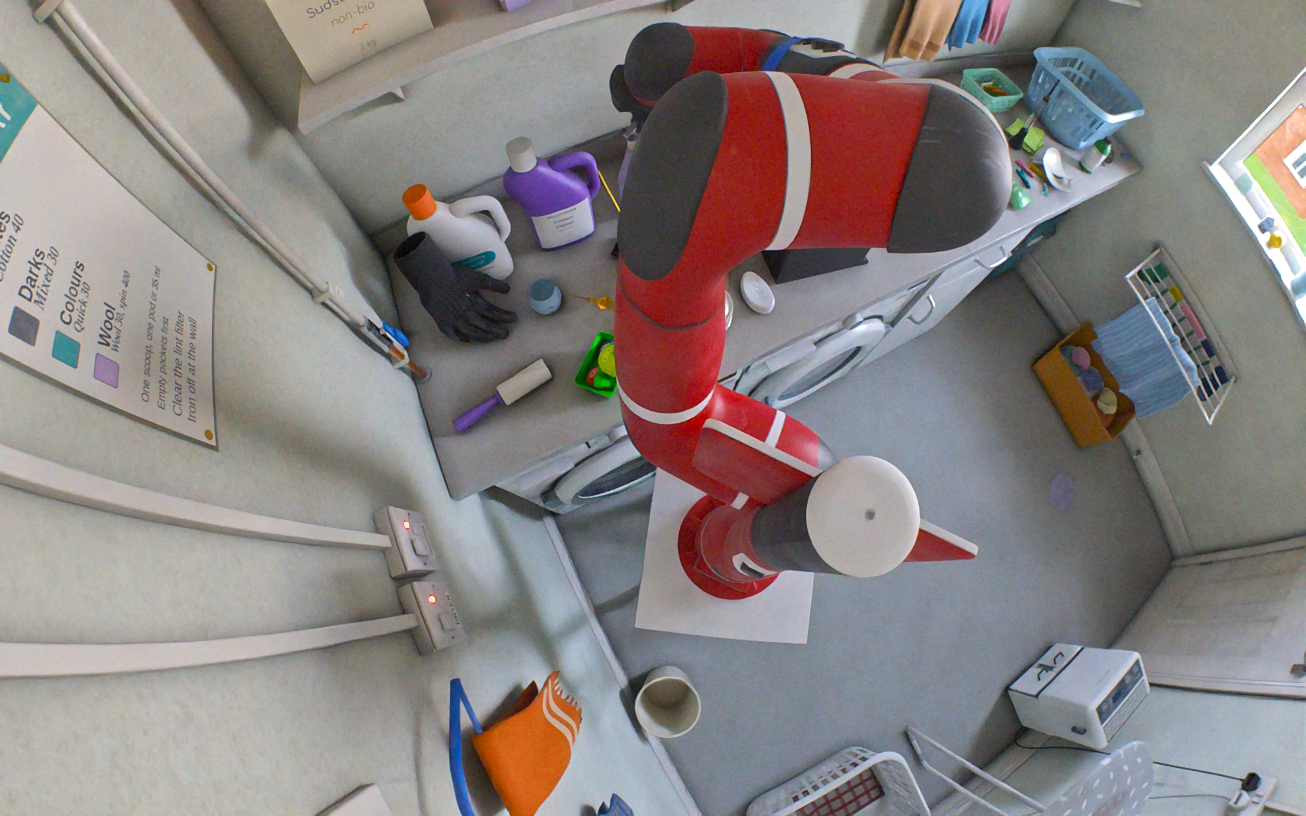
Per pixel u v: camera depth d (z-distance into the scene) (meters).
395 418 0.736
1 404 0.110
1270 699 0.475
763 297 0.923
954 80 1.258
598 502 1.709
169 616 0.190
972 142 0.202
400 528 0.528
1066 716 1.028
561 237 0.966
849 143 0.204
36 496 0.122
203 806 0.133
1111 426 1.620
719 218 0.229
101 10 0.182
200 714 0.174
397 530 0.520
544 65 0.804
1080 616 1.451
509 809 0.378
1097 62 1.093
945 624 1.501
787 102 0.201
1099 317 1.667
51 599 0.110
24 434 0.123
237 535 0.290
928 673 1.441
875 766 1.320
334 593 0.382
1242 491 1.068
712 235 0.238
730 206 0.223
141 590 0.177
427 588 0.519
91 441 0.176
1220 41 0.610
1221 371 1.048
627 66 0.522
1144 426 1.574
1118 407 1.658
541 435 0.863
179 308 0.300
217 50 0.422
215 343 0.344
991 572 1.556
